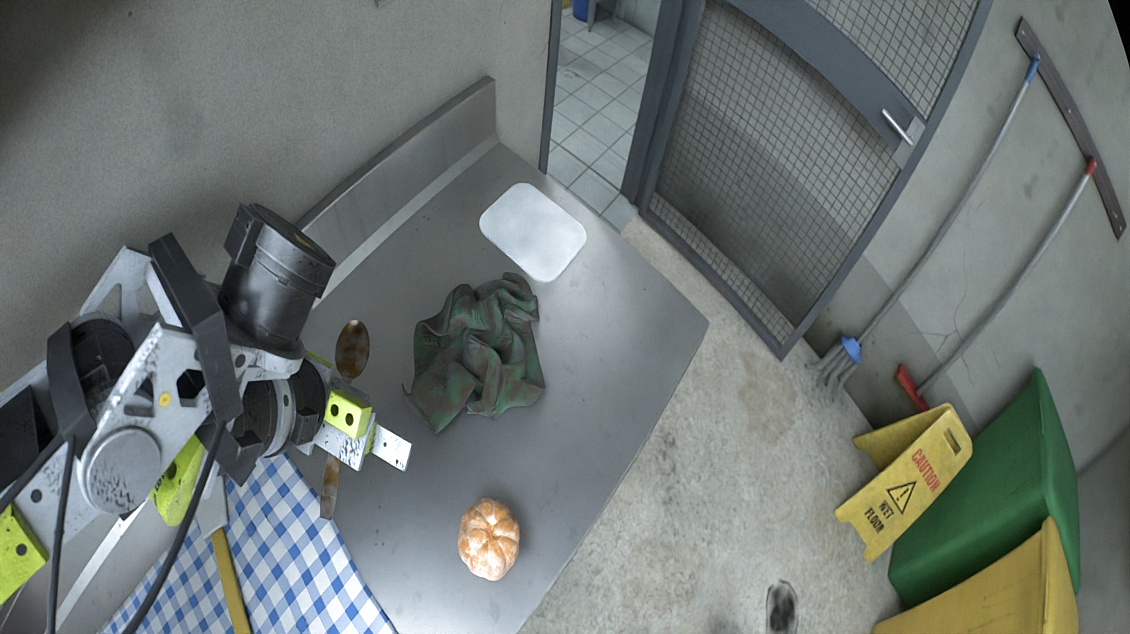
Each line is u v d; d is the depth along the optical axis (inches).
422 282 23.22
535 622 46.94
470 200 25.51
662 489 51.90
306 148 18.37
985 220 20.18
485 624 16.57
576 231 24.09
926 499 32.78
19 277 9.36
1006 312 20.24
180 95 12.09
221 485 18.77
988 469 23.39
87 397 5.14
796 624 42.68
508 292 21.23
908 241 33.87
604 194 72.40
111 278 6.47
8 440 4.41
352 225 22.55
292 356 9.14
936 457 30.46
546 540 17.76
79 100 8.75
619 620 46.22
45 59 6.85
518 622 16.53
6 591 3.90
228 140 14.91
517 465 19.10
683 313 21.79
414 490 18.88
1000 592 14.70
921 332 36.64
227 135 14.75
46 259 10.22
